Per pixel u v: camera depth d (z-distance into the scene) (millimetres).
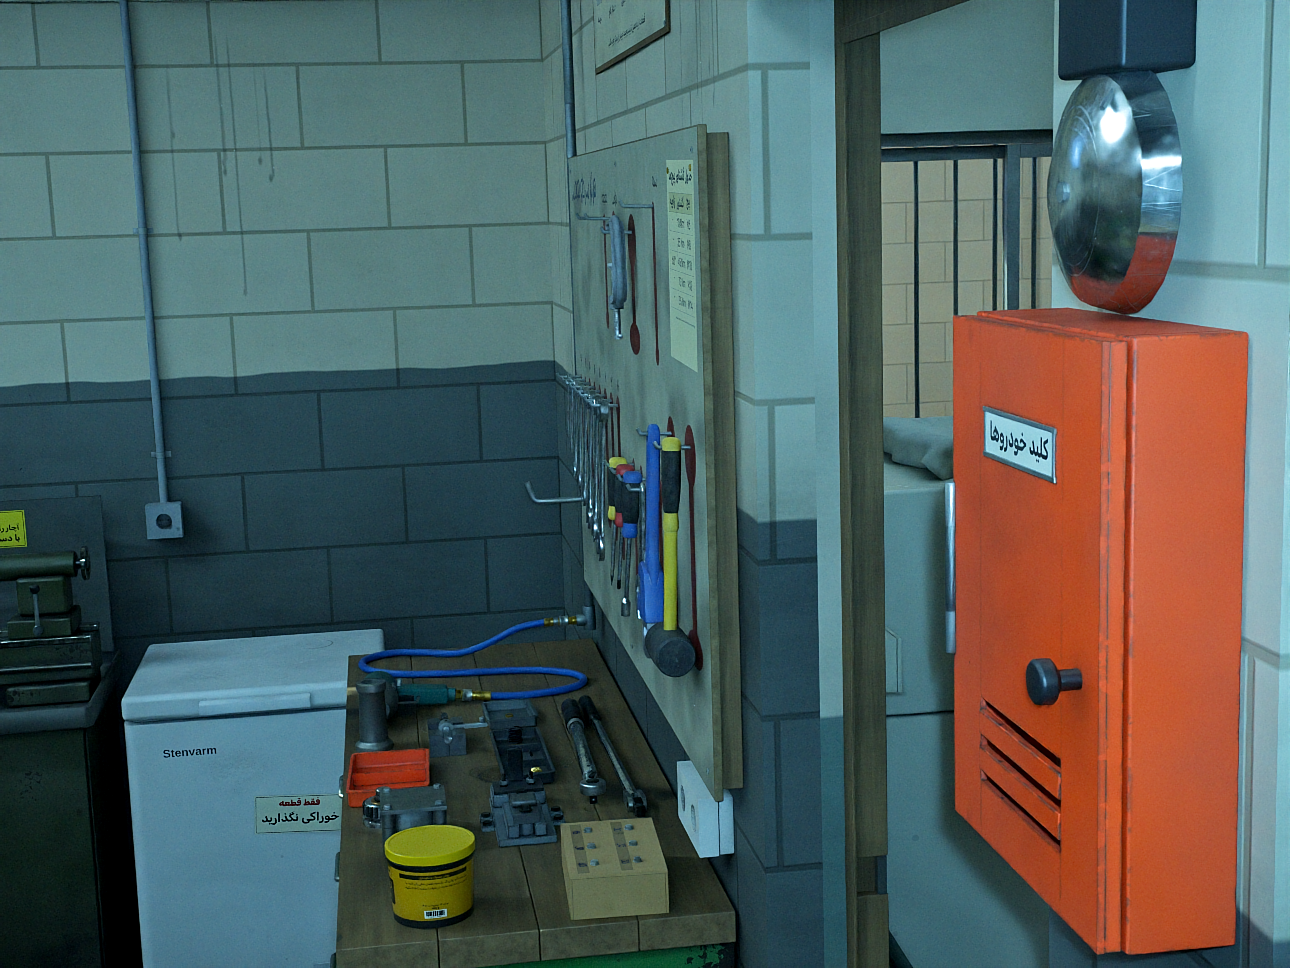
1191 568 932
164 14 4197
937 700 2604
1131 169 952
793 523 2160
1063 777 994
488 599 4543
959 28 4507
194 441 4362
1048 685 948
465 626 4545
